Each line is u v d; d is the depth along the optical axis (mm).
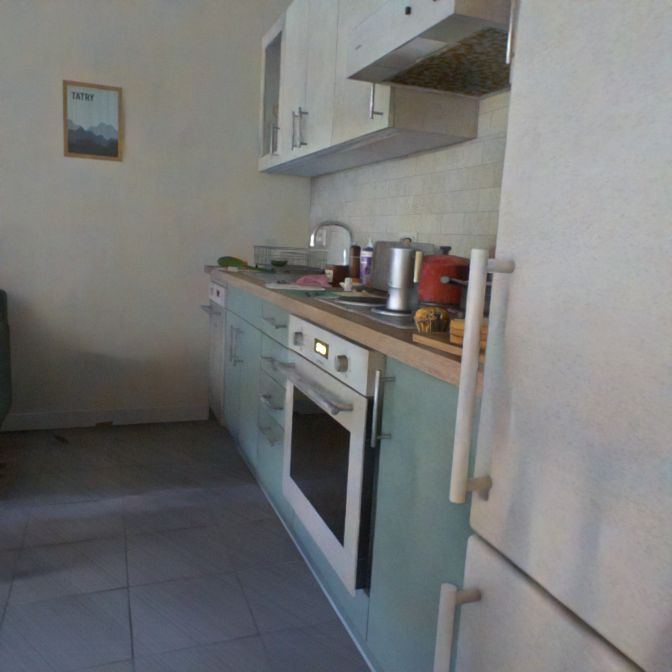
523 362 763
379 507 1348
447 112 1919
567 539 693
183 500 2462
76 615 1700
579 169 671
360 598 1452
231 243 3427
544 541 729
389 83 1805
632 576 608
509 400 790
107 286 3226
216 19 3196
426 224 2278
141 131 3157
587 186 660
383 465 1327
